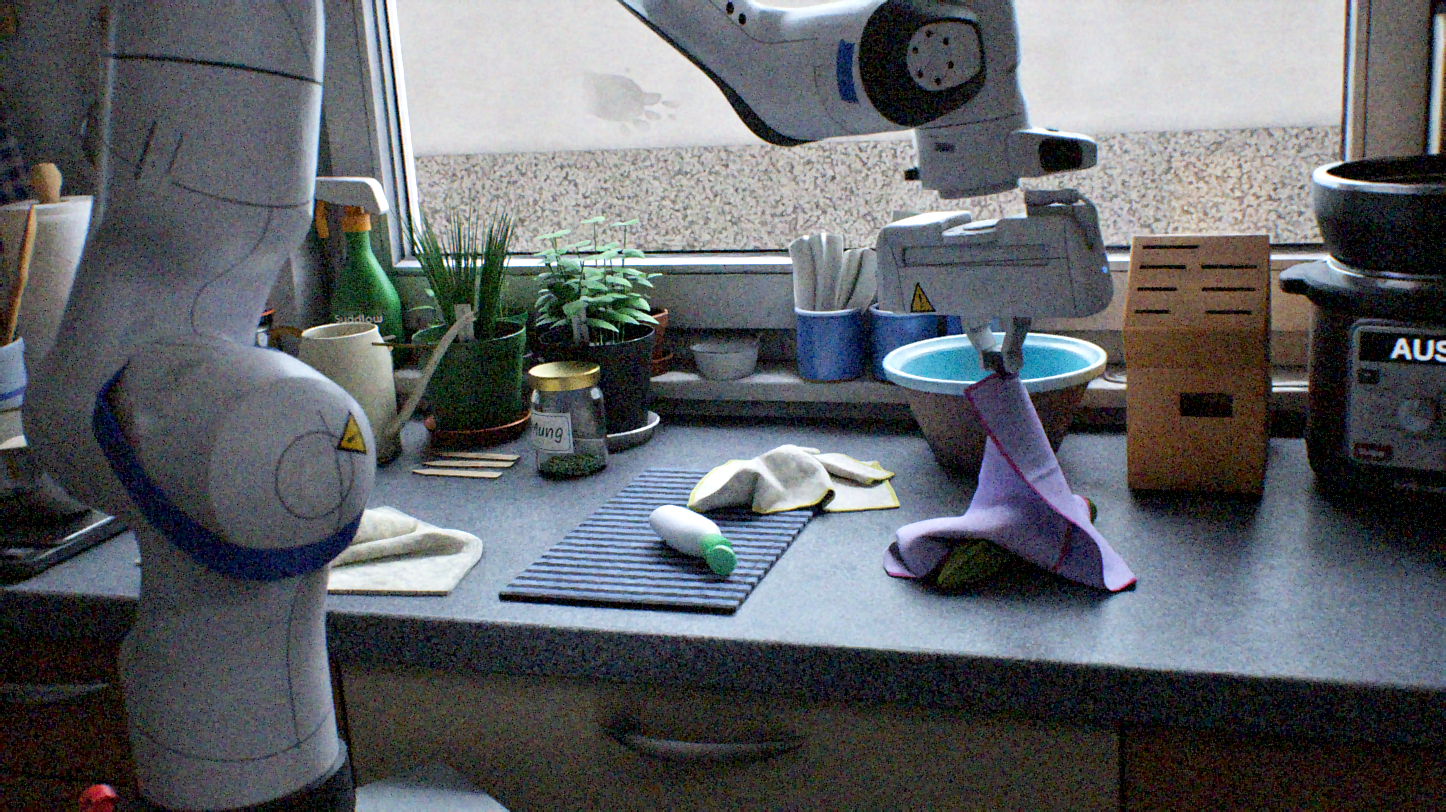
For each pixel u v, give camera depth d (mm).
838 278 1693
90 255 833
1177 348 1340
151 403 798
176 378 800
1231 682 1050
